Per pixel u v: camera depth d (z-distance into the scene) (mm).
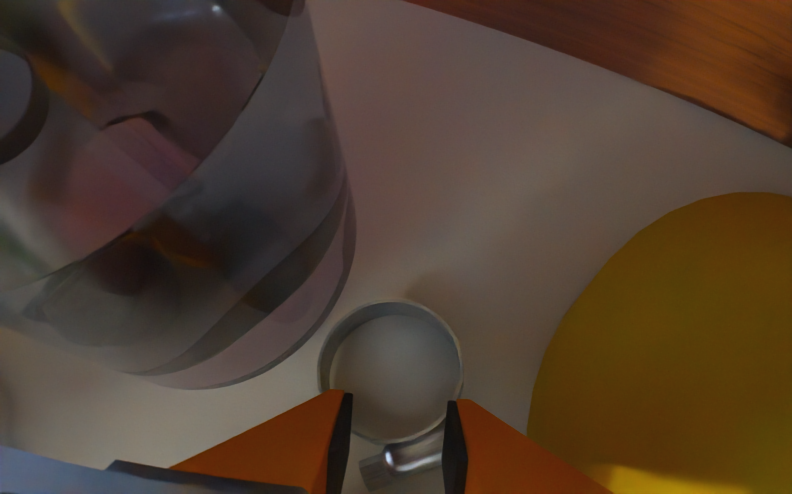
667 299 127
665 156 190
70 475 65
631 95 199
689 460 107
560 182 190
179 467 93
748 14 150
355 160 199
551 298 177
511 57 209
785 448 91
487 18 208
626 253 150
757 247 120
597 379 131
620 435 121
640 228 182
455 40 213
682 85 189
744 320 107
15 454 67
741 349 104
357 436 166
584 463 128
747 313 107
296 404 173
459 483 114
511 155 195
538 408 152
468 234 187
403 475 154
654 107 197
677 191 186
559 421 136
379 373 174
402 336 178
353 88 209
